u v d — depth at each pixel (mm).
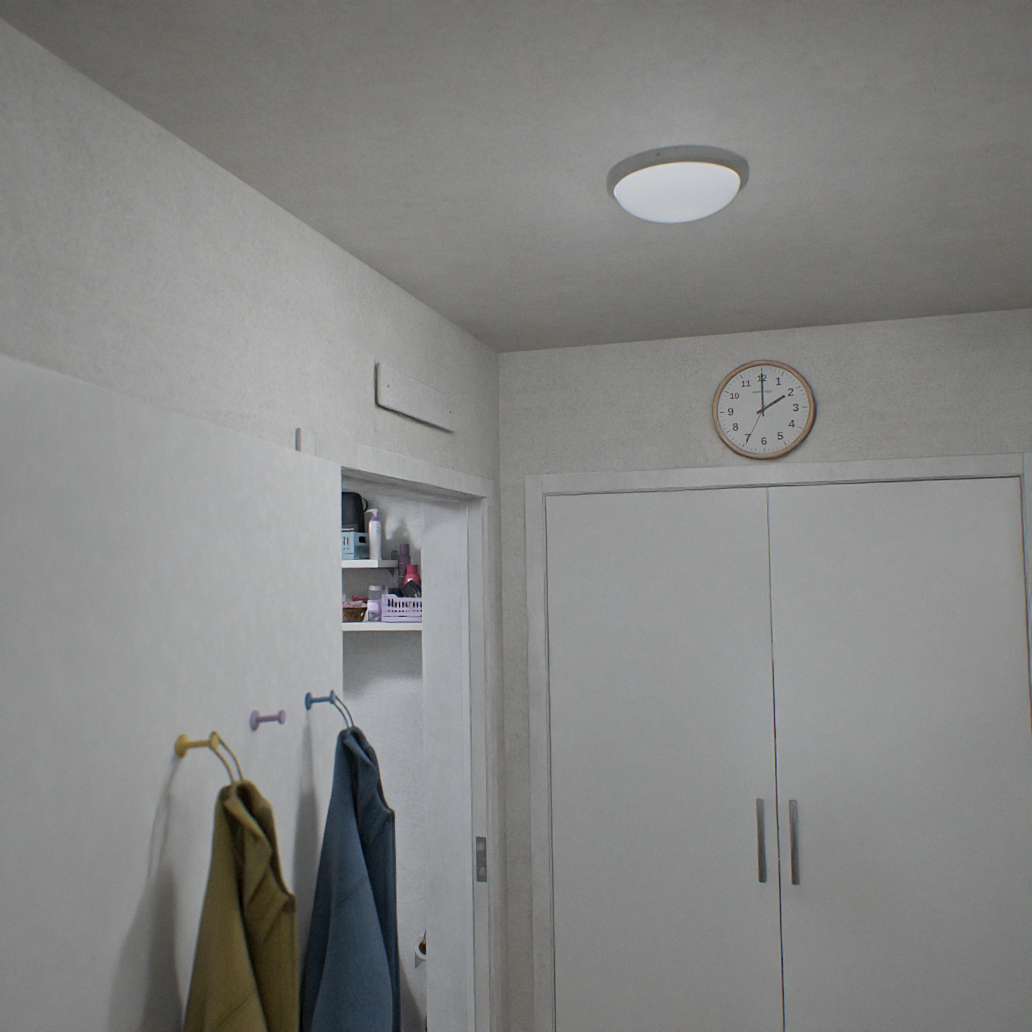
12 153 1314
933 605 2893
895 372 2952
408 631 3845
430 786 3121
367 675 3886
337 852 1748
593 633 3179
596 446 3204
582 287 2571
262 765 1624
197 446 1429
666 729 3098
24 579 1040
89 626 1153
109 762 1187
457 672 3113
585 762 3167
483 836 3045
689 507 3110
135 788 1242
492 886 3052
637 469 3162
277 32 1346
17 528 1031
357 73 1459
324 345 2137
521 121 1623
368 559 3861
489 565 3117
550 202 1979
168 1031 1306
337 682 1995
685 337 3138
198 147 1699
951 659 2872
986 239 2249
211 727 1450
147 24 1321
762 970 2981
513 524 3272
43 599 1070
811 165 1820
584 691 3179
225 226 1789
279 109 1567
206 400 1715
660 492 3139
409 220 2065
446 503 3151
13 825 1013
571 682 3192
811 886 2953
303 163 1772
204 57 1407
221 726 1481
